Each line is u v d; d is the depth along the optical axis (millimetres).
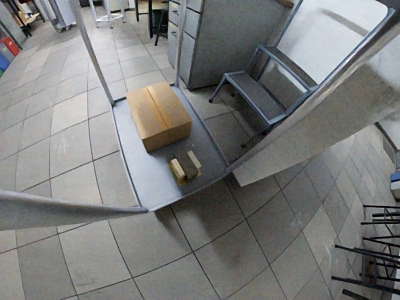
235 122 948
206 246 580
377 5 226
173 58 984
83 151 701
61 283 366
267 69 979
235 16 563
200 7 473
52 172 606
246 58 918
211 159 630
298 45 654
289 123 251
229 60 877
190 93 1016
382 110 117
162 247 554
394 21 52
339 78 131
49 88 889
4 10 871
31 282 322
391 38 61
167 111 551
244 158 449
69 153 678
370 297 401
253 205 701
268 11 571
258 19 614
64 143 699
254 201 712
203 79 958
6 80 883
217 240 599
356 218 713
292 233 639
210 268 529
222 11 518
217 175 599
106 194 623
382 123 1670
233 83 765
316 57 589
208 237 602
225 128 910
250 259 561
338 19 380
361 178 934
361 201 799
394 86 93
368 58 89
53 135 707
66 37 1411
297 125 298
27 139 654
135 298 414
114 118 652
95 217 134
